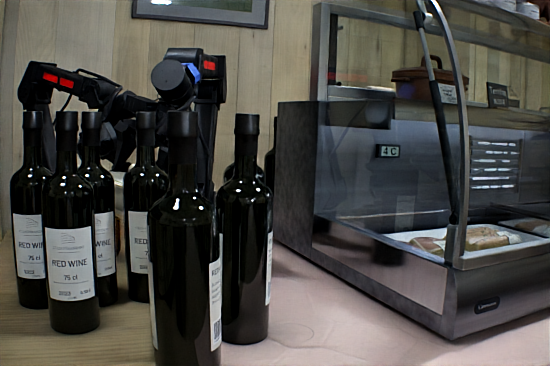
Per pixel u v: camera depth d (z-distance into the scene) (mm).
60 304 576
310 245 977
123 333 610
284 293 804
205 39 2788
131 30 2597
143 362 537
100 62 2551
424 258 660
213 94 1124
